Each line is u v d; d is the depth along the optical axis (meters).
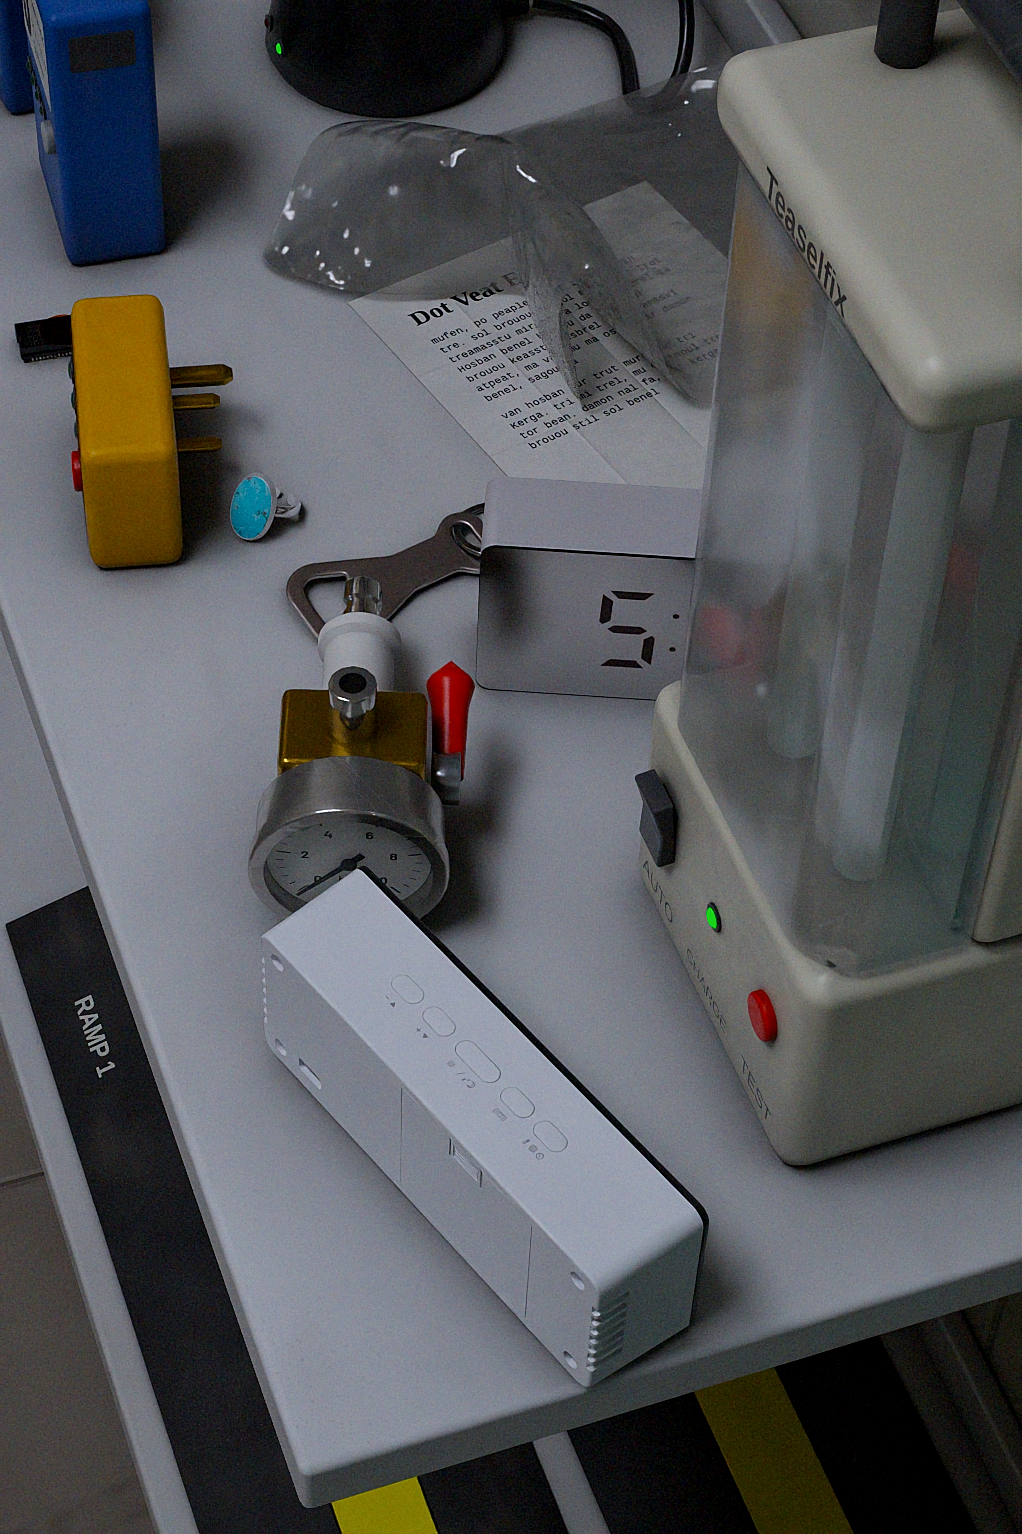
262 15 1.196
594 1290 0.782
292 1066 0.878
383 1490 1.267
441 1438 0.815
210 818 0.942
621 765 0.961
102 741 0.960
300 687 0.977
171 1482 1.285
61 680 0.976
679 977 0.910
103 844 0.934
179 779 0.952
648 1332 0.816
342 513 1.026
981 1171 0.870
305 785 0.881
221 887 0.925
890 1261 0.850
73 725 0.964
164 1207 1.356
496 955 0.913
